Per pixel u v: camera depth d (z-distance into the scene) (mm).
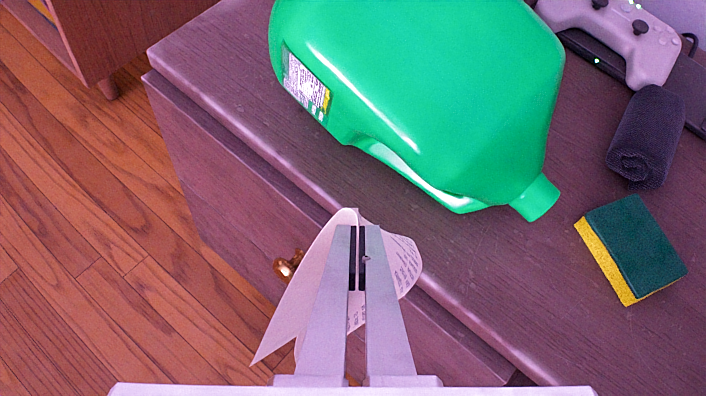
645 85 533
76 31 885
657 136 472
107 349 878
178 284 944
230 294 945
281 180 502
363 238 183
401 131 362
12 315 882
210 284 950
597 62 573
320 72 372
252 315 932
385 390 94
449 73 370
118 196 1011
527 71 381
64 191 1003
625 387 417
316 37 364
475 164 369
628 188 503
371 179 483
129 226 985
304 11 367
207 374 878
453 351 465
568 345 429
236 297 944
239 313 931
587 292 453
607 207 468
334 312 140
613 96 564
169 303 926
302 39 368
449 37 375
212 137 517
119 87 1130
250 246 691
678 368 428
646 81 529
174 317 916
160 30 1043
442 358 493
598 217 462
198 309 927
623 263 443
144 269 950
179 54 528
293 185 501
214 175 593
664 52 545
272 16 410
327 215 490
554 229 479
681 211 503
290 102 514
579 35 580
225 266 969
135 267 950
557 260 464
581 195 499
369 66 362
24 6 1045
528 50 383
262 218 580
